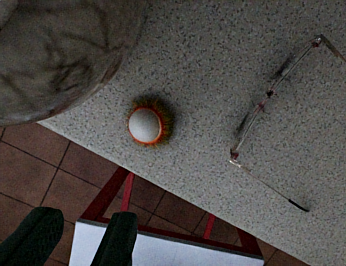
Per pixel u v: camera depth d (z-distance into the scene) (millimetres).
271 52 331
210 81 335
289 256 1520
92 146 348
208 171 373
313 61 339
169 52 321
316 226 418
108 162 1252
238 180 381
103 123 340
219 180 379
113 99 332
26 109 153
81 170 1254
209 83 336
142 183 1300
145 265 612
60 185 1268
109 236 139
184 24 314
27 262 127
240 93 343
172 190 378
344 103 360
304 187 395
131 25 165
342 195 405
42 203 1289
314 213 410
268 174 383
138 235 585
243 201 393
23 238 130
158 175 368
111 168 1263
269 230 413
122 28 157
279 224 411
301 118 361
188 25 314
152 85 331
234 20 317
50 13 126
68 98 163
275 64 336
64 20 129
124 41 167
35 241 133
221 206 392
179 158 363
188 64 327
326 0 320
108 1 139
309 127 366
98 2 135
